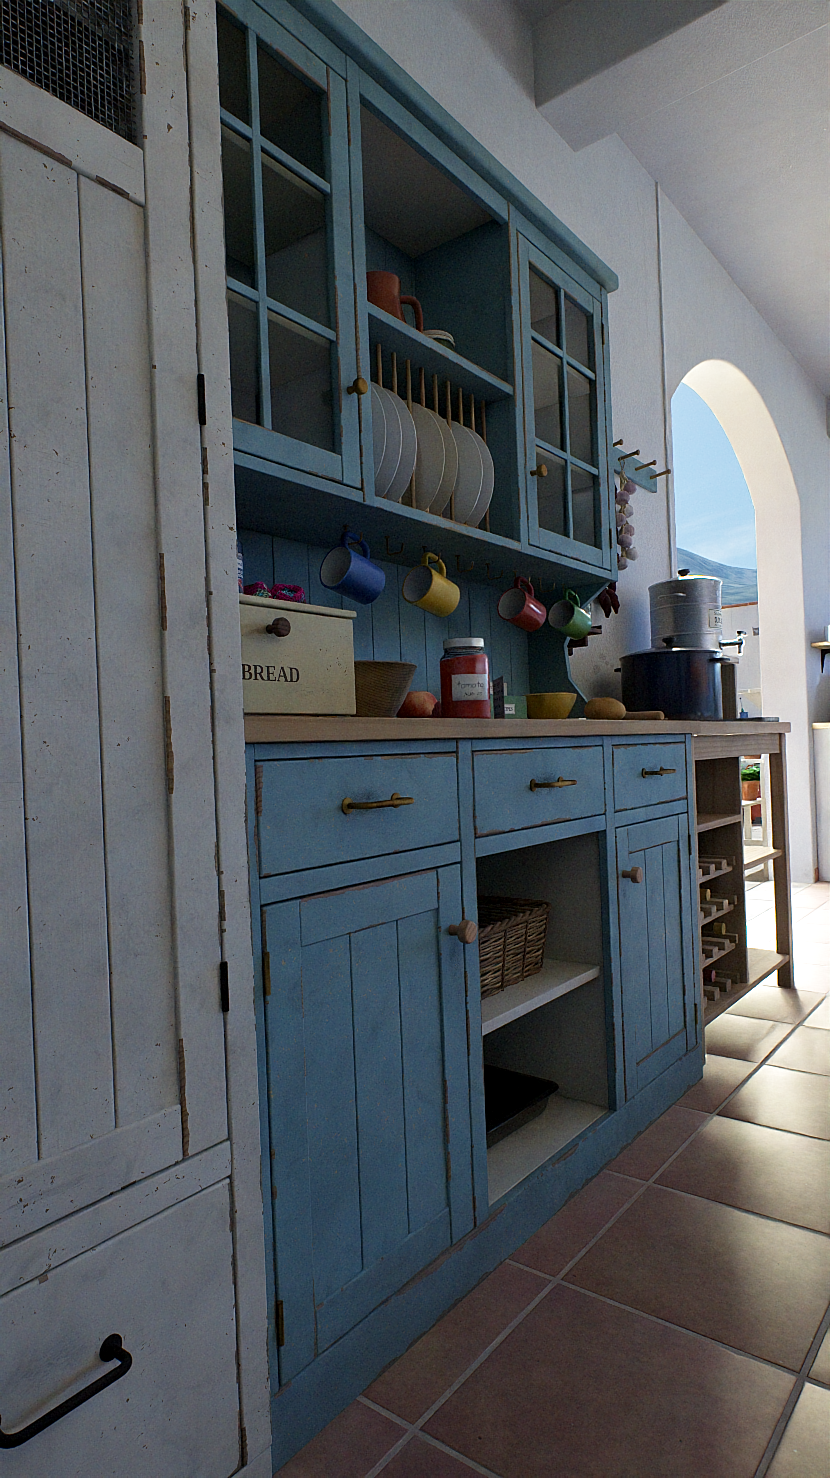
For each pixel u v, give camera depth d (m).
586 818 1.661
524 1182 1.463
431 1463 1.003
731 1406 1.071
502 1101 1.796
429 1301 1.232
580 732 1.605
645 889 1.880
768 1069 2.152
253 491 1.347
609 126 2.612
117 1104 0.788
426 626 1.997
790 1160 1.686
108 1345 0.763
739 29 2.273
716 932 2.512
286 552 1.651
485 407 1.886
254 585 1.326
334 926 1.099
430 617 2.010
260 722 0.982
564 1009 1.806
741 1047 2.312
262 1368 0.906
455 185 1.746
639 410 3.070
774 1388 1.098
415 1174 1.221
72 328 0.774
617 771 1.773
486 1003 1.523
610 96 2.491
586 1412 1.070
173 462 0.849
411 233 1.903
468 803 1.343
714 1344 1.184
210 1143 0.861
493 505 1.880
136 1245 0.792
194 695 0.861
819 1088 2.024
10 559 0.723
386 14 1.980
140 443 0.827
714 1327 1.216
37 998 0.731
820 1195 1.554
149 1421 0.798
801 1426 1.036
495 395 1.832
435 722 1.247
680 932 2.033
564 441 2.020
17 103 0.734
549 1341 1.201
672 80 2.440
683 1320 1.233
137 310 0.828
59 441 0.761
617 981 1.746
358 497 1.424
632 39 2.336
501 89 2.377
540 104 2.517
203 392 0.873
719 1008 2.305
